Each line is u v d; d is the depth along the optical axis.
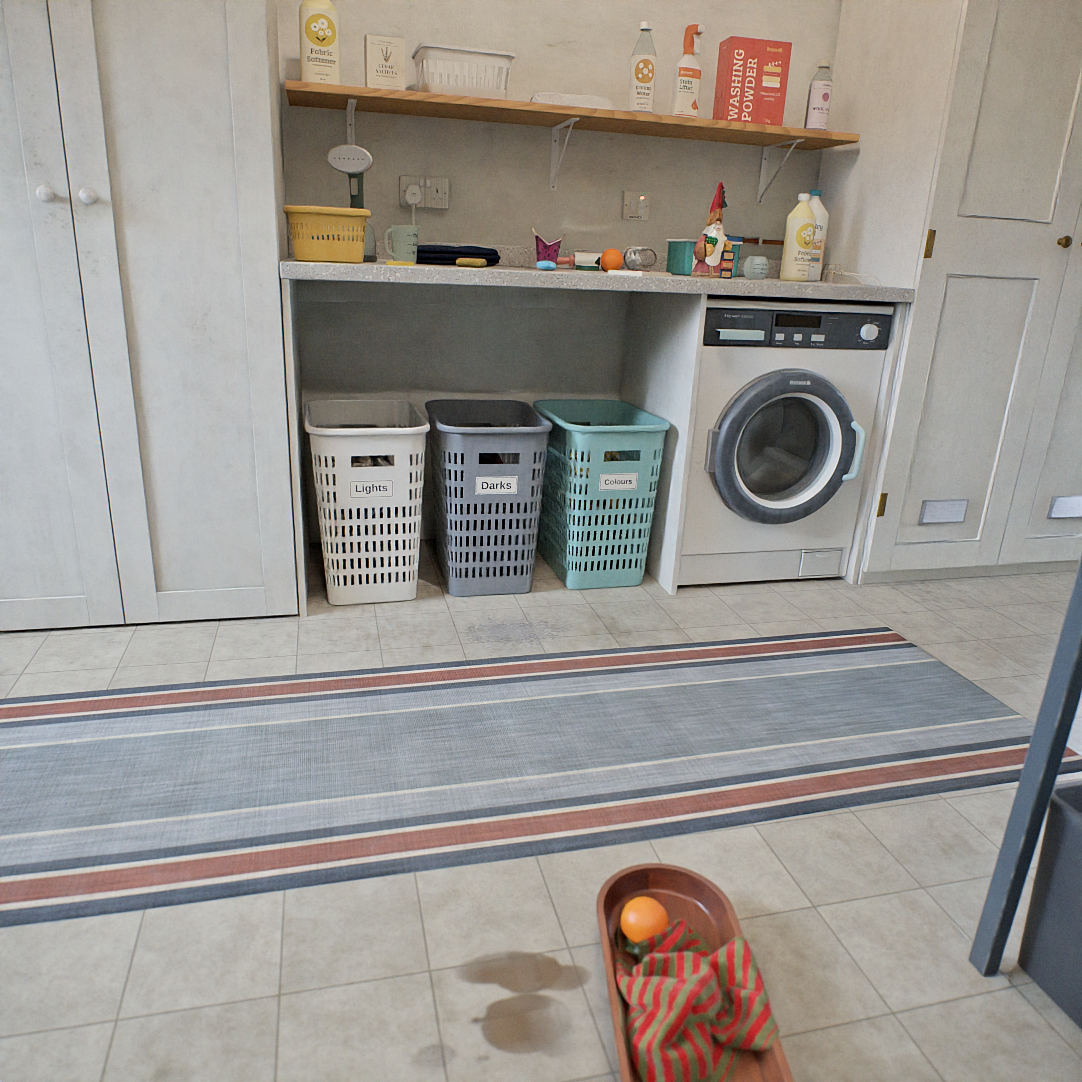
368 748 1.644
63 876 1.275
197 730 1.674
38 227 1.771
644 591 2.494
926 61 2.231
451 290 2.555
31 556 1.998
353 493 2.180
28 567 2.004
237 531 2.101
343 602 2.293
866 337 2.356
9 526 1.963
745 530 2.500
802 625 2.310
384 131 2.408
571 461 2.336
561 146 2.541
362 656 2.019
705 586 2.554
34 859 1.306
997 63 2.160
